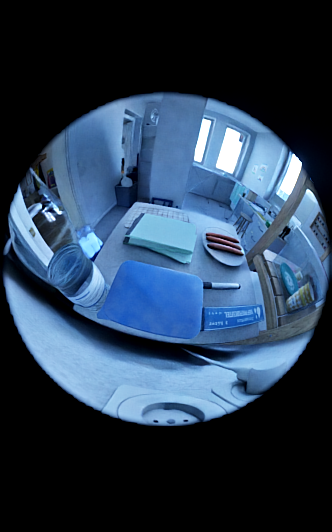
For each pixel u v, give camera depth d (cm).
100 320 20.4
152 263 31.8
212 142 160.6
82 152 65.2
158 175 137.7
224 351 29.4
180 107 43.6
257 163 135.5
